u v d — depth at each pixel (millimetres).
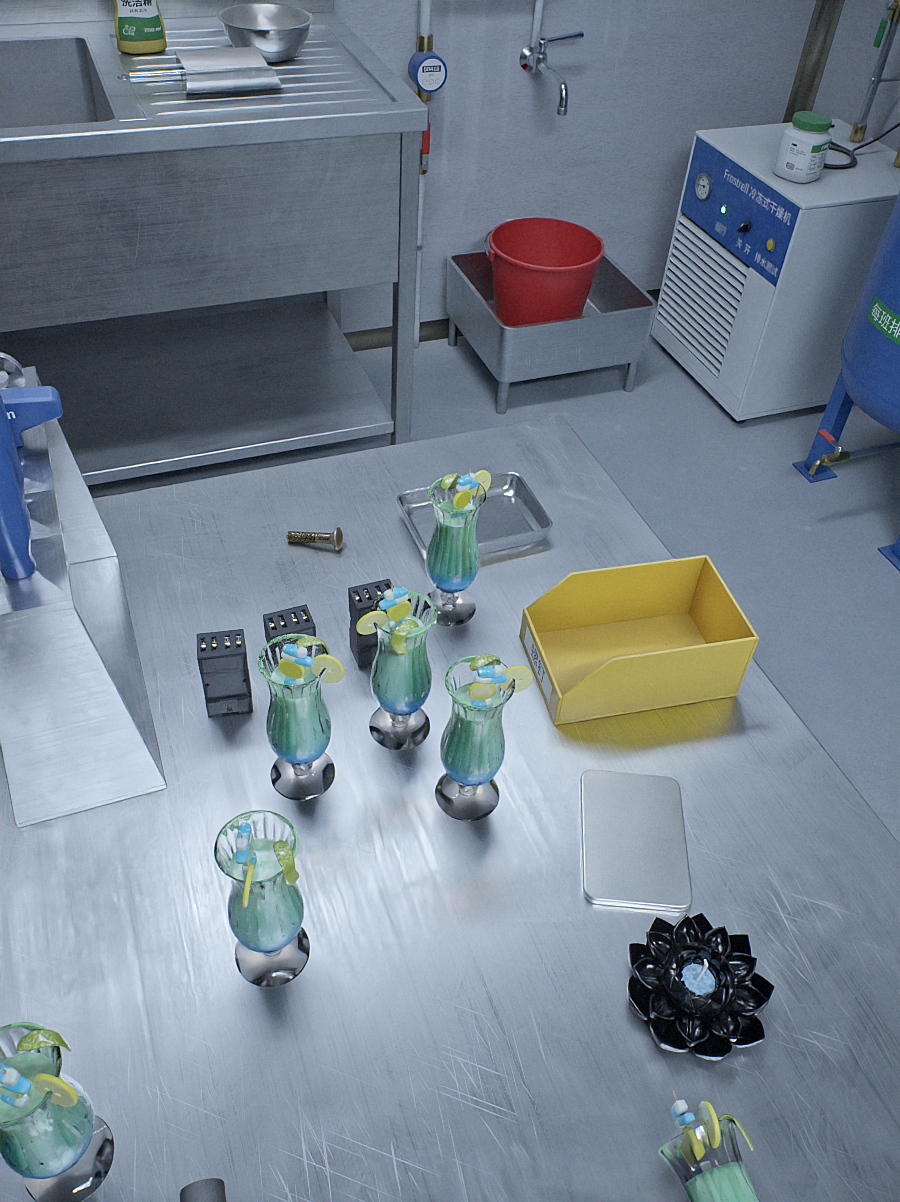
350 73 1876
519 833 753
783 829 769
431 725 822
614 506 1046
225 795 762
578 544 998
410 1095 614
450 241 2673
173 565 942
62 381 2245
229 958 669
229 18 1905
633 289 2588
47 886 699
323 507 1016
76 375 2266
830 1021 663
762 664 1988
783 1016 663
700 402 2669
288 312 2529
